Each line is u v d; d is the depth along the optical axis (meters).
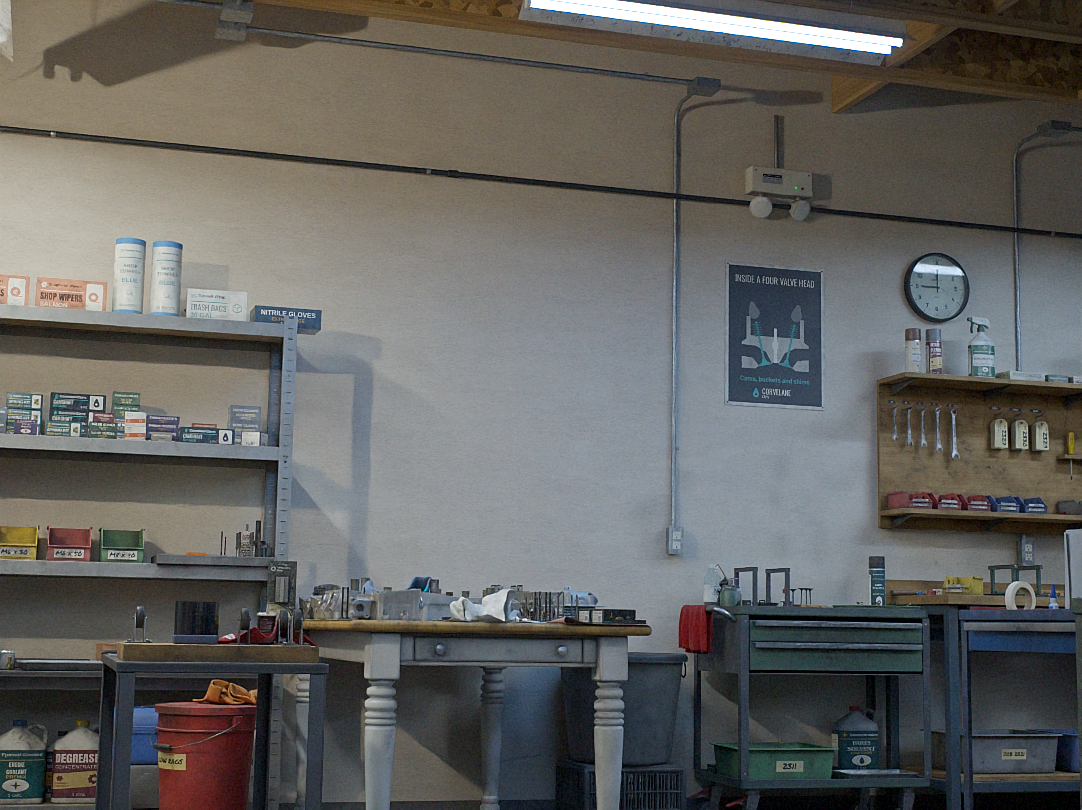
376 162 6.354
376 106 6.383
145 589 5.897
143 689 5.503
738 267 6.749
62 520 5.843
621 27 5.028
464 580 6.245
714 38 5.114
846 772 6.253
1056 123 6.871
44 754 5.433
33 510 5.818
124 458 5.924
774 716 6.546
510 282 6.453
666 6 4.834
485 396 6.363
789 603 6.323
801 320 6.802
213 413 6.048
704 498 6.577
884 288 6.940
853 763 6.445
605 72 6.340
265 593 6.013
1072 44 6.674
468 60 6.520
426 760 6.115
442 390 6.315
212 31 6.230
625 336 6.566
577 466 6.437
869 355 6.879
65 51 6.058
